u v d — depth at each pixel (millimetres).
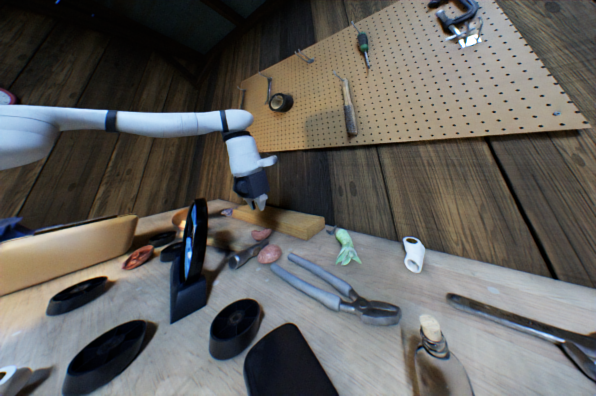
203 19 1450
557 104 311
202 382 175
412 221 407
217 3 1225
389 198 449
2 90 874
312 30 854
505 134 356
